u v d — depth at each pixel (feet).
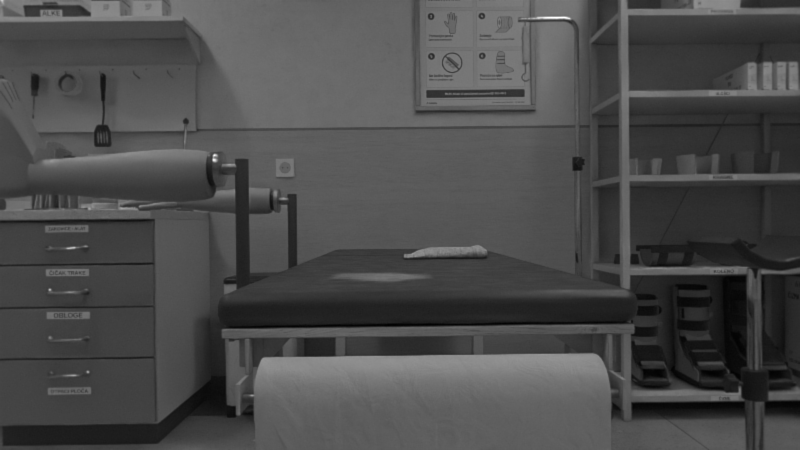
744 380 3.956
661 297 9.731
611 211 9.714
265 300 3.267
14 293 7.421
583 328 3.288
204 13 9.639
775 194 9.733
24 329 7.425
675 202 9.721
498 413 2.955
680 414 8.637
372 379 2.984
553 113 9.696
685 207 9.723
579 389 2.970
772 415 8.547
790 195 9.735
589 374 3.002
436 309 3.265
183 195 4.201
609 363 3.275
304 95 9.662
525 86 9.669
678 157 8.886
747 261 3.703
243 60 9.649
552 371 3.012
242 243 4.258
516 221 9.703
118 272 7.429
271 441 2.948
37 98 9.572
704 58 9.709
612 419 8.450
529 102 9.672
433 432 2.953
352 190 9.678
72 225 7.418
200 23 9.639
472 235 9.699
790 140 9.728
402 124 9.678
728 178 8.342
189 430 8.185
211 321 9.676
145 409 7.445
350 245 9.684
